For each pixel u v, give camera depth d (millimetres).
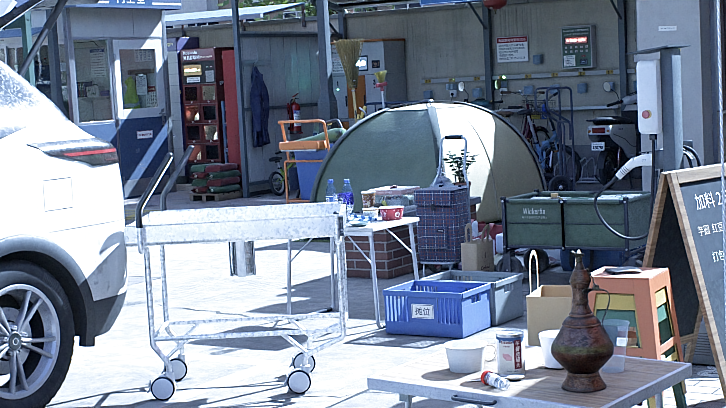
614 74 16123
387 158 11366
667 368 3533
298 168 12770
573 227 8316
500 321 7204
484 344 3653
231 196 16214
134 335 7465
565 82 16474
